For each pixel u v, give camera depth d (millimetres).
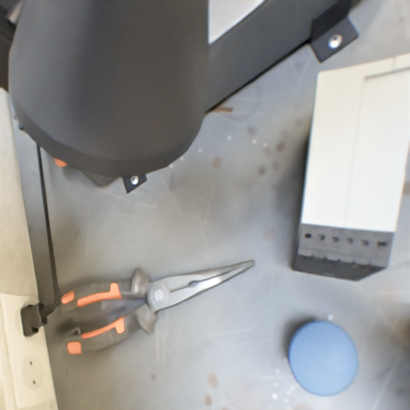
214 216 294
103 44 74
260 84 269
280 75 257
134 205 354
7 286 394
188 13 72
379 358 201
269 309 255
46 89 89
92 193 396
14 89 100
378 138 159
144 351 333
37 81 89
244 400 263
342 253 167
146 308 314
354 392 209
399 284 196
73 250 409
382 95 159
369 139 162
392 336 197
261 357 257
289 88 252
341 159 169
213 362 285
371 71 161
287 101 253
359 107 164
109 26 71
